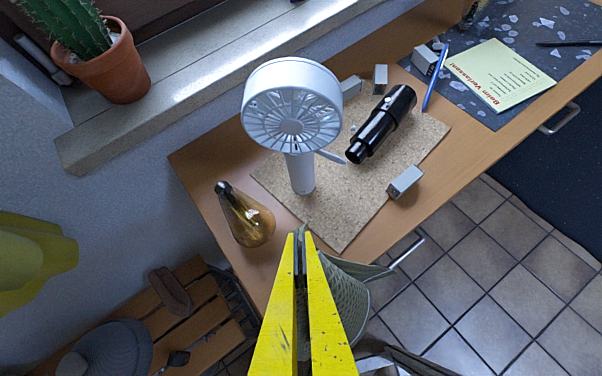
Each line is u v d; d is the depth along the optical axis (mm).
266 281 370
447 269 1109
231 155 469
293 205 411
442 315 1041
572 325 985
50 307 602
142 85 355
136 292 795
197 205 432
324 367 86
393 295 1087
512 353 966
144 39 417
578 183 1207
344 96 478
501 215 1184
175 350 679
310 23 401
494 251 1122
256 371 87
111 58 299
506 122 442
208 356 665
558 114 1373
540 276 1064
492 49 509
